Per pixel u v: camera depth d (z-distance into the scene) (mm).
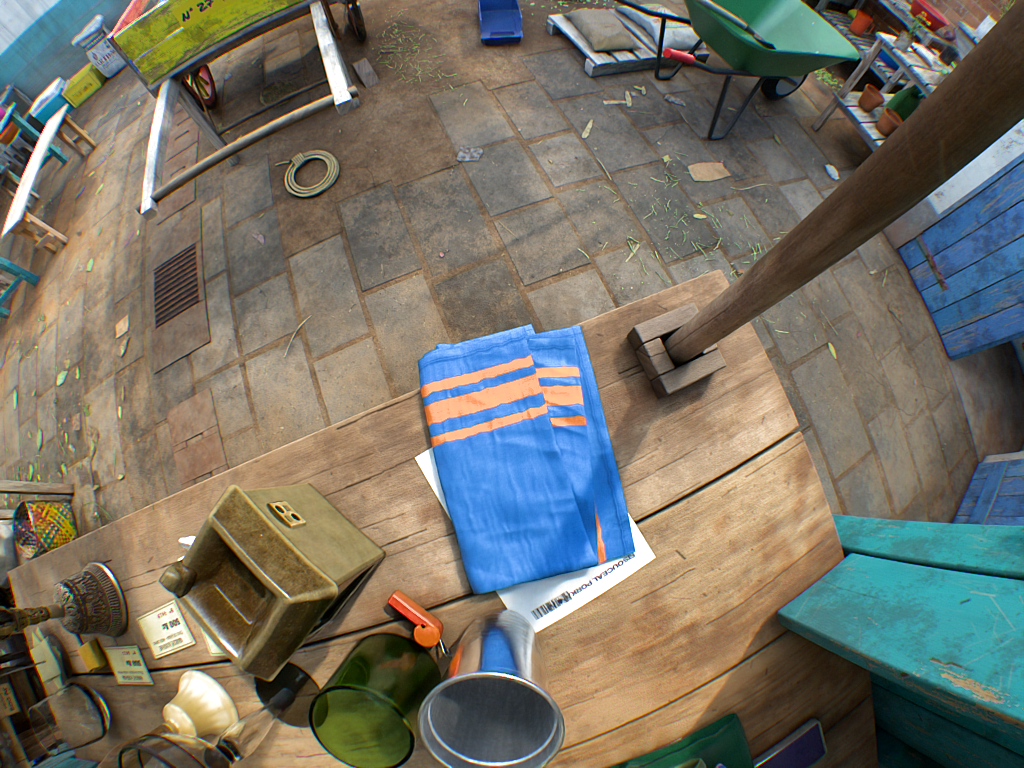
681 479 316
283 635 176
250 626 185
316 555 218
